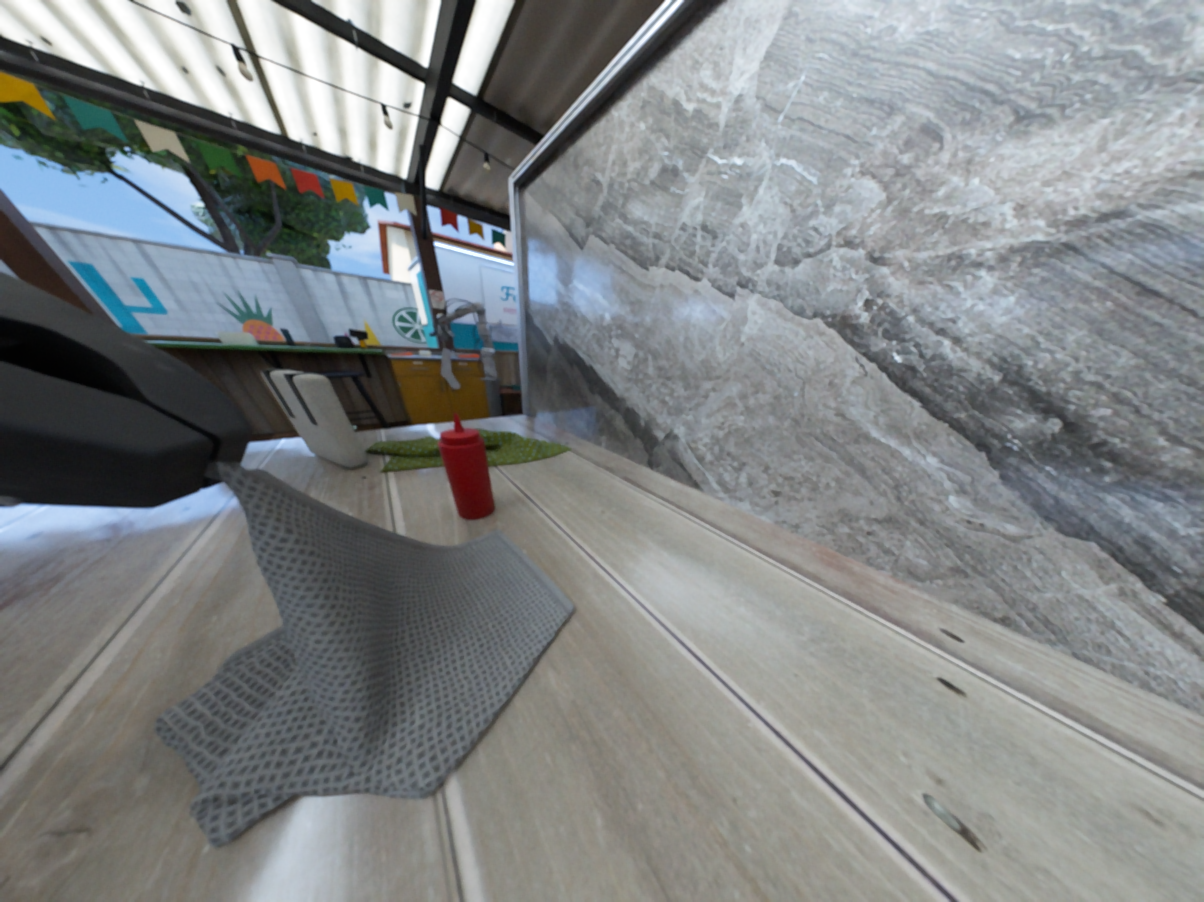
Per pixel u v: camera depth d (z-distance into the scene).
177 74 1.440
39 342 0.097
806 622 0.255
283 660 0.190
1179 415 0.176
